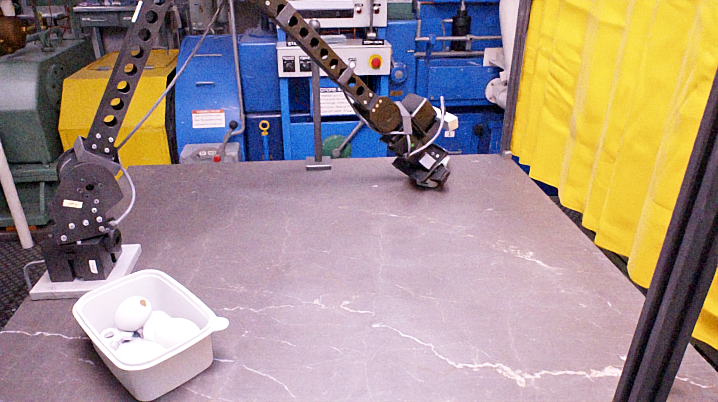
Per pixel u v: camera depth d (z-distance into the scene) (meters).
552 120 1.102
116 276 0.799
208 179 1.171
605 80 0.916
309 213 1.024
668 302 0.269
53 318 0.732
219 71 2.511
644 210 0.804
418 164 1.107
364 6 2.211
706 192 0.239
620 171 0.848
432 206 1.054
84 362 0.655
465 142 2.721
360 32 2.672
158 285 0.728
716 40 0.640
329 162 1.233
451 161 1.273
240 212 1.027
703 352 0.811
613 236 0.891
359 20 2.235
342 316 0.741
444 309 0.756
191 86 2.468
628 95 0.845
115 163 0.751
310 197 1.089
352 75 0.941
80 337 0.697
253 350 0.677
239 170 1.218
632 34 0.814
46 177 2.441
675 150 0.717
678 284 0.261
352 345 0.687
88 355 0.667
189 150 2.351
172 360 0.597
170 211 1.030
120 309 0.681
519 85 1.245
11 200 2.297
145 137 2.438
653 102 0.778
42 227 2.495
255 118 2.557
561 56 1.046
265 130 2.541
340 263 0.864
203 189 1.123
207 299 0.775
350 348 0.682
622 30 0.861
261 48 2.431
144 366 0.565
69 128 2.378
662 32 0.741
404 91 2.503
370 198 1.086
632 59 0.824
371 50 2.180
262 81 2.500
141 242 0.922
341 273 0.838
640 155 0.816
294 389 0.618
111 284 0.696
